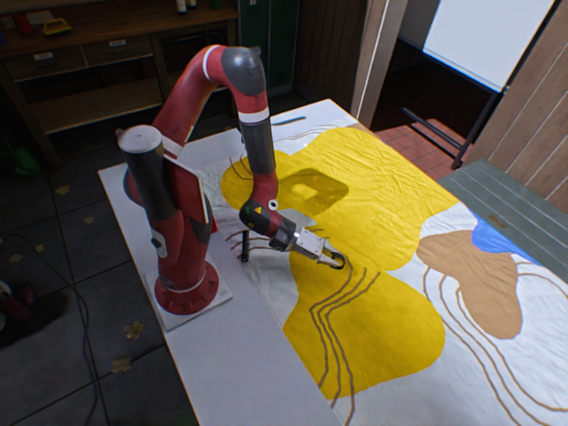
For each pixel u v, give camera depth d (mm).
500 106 1863
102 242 2187
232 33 2635
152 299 1101
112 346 1764
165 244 861
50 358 1711
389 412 918
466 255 1277
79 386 1634
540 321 1114
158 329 1834
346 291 1153
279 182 1489
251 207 1017
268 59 3130
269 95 3421
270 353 1006
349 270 1208
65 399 1595
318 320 1080
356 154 1644
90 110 2666
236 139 1678
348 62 2747
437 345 1045
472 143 3102
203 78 971
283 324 1066
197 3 2614
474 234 1338
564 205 1771
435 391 958
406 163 1614
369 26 2430
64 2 2429
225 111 3246
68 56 2154
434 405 934
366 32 2474
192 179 680
